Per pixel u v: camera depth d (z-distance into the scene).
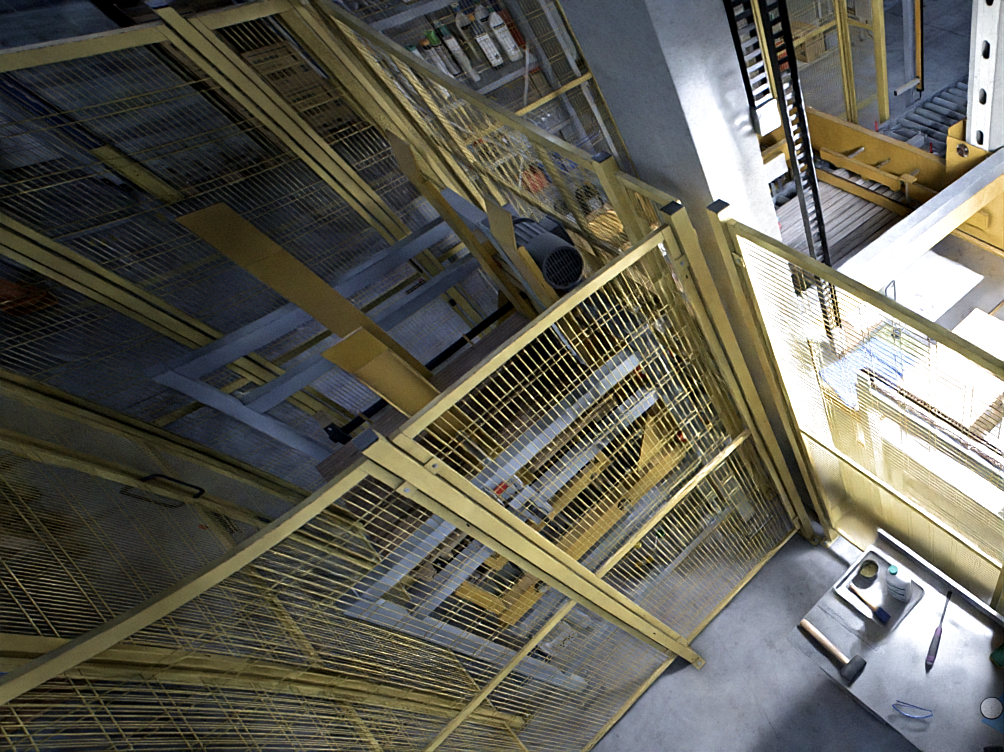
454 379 2.513
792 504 2.960
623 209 1.700
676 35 1.166
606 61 1.322
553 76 3.909
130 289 2.209
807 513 3.417
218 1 5.158
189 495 2.247
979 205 2.765
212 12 2.035
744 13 1.236
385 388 1.739
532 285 2.026
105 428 2.317
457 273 2.650
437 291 2.625
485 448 2.173
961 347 1.236
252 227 1.856
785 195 3.985
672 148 1.442
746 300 1.697
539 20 3.533
